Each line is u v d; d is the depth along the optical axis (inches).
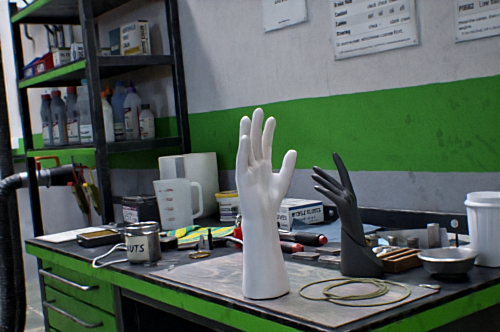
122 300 62.49
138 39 98.60
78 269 67.21
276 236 44.32
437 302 40.57
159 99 104.84
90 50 88.75
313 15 73.42
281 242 60.22
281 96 79.69
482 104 57.26
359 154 70.11
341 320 37.61
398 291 42.62
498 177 56.82
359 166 70.32
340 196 47.57
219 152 92.36
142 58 93.51
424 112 62.46
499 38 55.21
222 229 73.70
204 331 67.96
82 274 69.78
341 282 45.65
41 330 161.94
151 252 60.12
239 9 84.59
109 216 90.55
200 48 93.23
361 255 46.93
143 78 108.47
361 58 68.26
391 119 65.91
